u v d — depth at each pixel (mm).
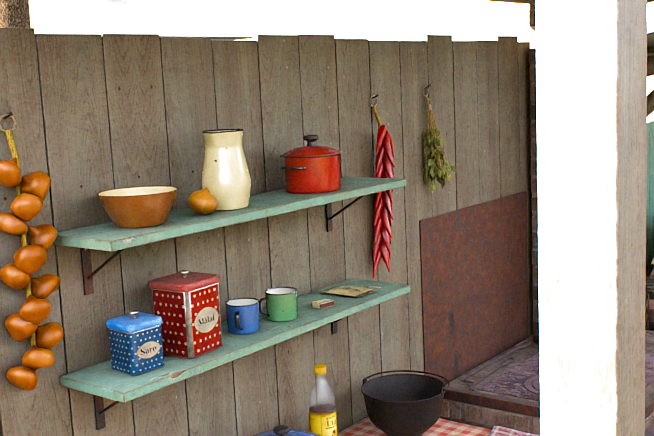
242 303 2369
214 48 2362
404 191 3111
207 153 2217
